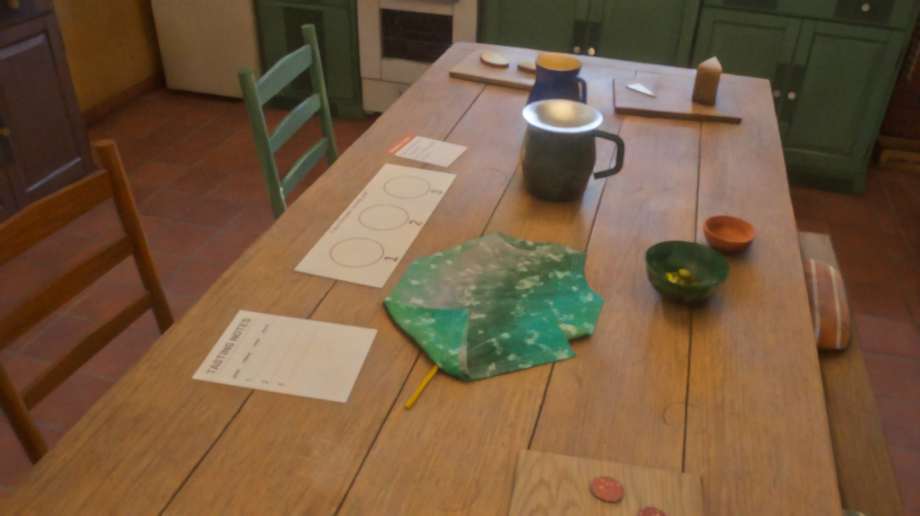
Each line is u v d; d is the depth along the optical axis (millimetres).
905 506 1726
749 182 1470
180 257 2532
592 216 1337
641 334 1058
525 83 1854
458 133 1626
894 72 2779
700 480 818
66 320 2226
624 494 797
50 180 2672
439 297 1114
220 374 960
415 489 817
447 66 1994
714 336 1058
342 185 1408
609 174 1364
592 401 941
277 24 3393
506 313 1085
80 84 3337
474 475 836
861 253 2682
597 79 1944
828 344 1486
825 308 1543
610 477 812
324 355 998
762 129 1700
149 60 3769
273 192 1667
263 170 1640
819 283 1617
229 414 903
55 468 822
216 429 881
